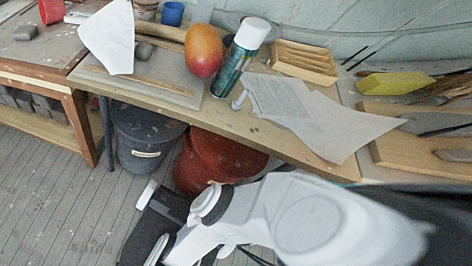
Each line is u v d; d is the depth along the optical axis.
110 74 0.473
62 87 0.560
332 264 0.104
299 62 0.500
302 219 0.138
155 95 0.445
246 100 0.452
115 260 0.954
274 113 0.431
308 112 0.434
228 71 0.376
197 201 0.515
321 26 0.508
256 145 0.401
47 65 0.528
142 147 0.806
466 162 0.344
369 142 0.384
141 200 0.920
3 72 0.610
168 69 0.485
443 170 0.337
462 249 0.085
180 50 0.520
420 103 0.438
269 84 0.482
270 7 0.519
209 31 0.360
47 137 1.115
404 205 0.102
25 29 0.583
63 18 0.649
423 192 0.118
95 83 0.480
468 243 0.085
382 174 0.348
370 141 0.383
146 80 0.455
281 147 0.386
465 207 0.101
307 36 0.537
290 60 0.506
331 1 0.469
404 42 0.496
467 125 0.346
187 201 0.891
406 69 0.503
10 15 0.732
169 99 0.438
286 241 0.142
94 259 0.958
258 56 0.551
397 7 0.458
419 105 0.435
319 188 0.138
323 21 0.500
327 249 0.105
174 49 0.523
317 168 0.361
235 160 0.687
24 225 1.038
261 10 0.534
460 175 0.334
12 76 0.611
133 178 1.159
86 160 1.124
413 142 0.370
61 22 0.662
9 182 1.160
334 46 0.532
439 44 0.492
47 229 1.029
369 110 0.420
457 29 0.474
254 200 0.286
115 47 0.435
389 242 0.092
